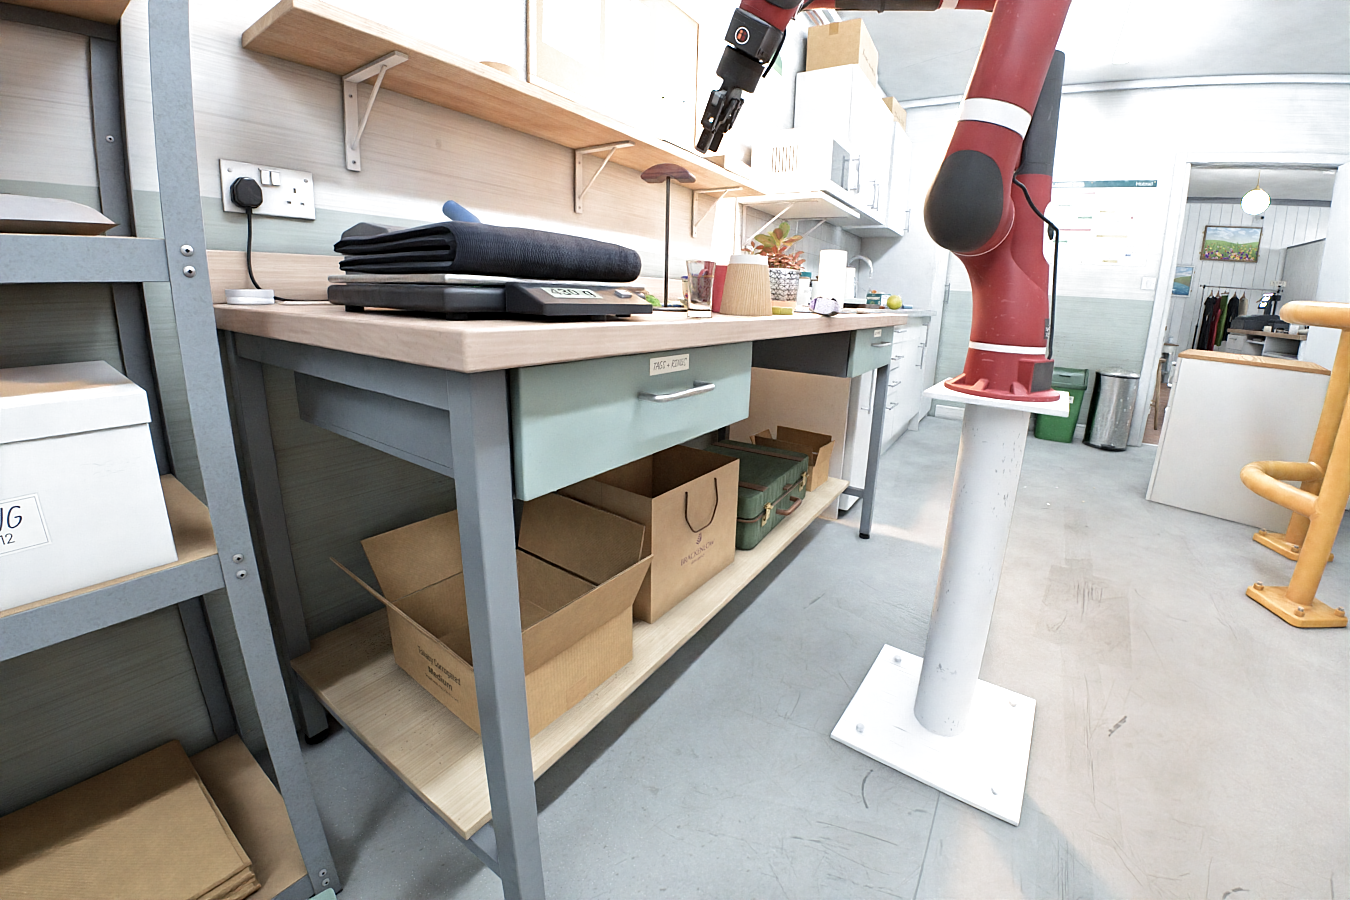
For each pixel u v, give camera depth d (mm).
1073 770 1004
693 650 1380
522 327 457
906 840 870
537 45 1284
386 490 1142
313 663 944
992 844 856
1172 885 751
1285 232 6482
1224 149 3111
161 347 776
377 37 784
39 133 609
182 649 842
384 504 1142
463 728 828
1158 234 3404
